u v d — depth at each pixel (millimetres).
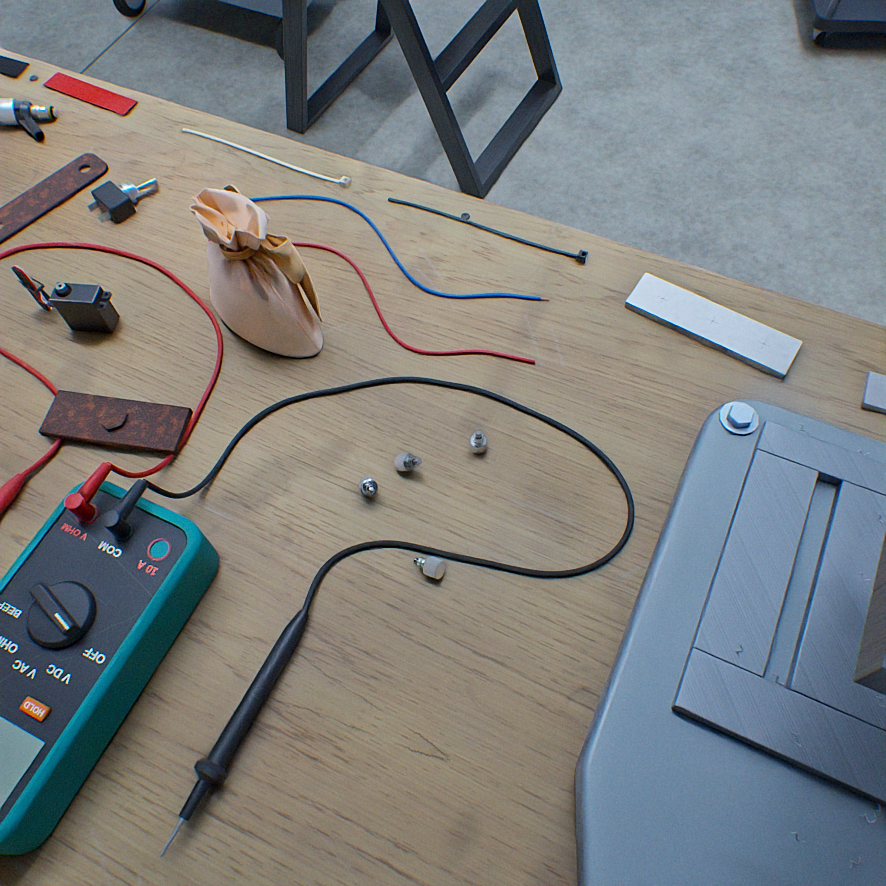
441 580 429
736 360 494
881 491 406
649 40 2088
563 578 427
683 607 388
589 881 332
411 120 1966
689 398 481
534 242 550
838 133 1882
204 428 484
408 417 482
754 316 510
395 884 358
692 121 1924
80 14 2248
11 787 349
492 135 1927
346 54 2108
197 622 423
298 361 506
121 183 577
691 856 334
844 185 1796
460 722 392
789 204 1774
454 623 417
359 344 511
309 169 595
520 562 433
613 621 414
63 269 554
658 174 1837
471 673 404
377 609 423
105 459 476
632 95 1980
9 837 341
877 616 169
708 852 335
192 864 365
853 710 353
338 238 559
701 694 359
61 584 390
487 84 2024
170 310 532
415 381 493
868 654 166
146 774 386
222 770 375
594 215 1780
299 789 380
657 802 345
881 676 160
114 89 652
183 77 2087
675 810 343
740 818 341
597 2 2181
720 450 430
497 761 382
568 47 2086
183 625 419
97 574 398
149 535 408
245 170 597
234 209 461
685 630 382
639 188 1817
